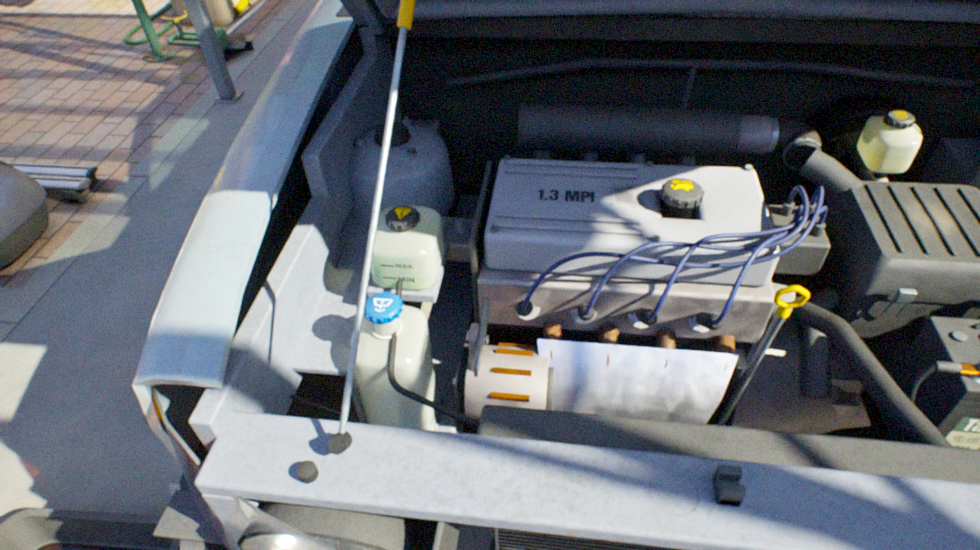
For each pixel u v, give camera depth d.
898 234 0.936
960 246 0.912
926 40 1.087
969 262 0.887
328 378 1.111
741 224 0.927
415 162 1.099
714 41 1.138
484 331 0.954
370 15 1.121
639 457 0.698
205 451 0.930
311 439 0.732
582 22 1.146
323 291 1.038
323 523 0.694
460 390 1.016
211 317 0.783
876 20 1.079
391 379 0.860
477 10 1.092
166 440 0.853
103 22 3.752
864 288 0.922
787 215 0.984
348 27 1.174
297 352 0.950
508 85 1.355
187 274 0.826
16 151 2.710
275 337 0.872
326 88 1.430
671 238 0.912
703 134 1.098
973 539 0.619
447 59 1.333
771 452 0.733
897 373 0.949
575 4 1.072
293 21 3.644
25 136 2.800
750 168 1.020
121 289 2.050
